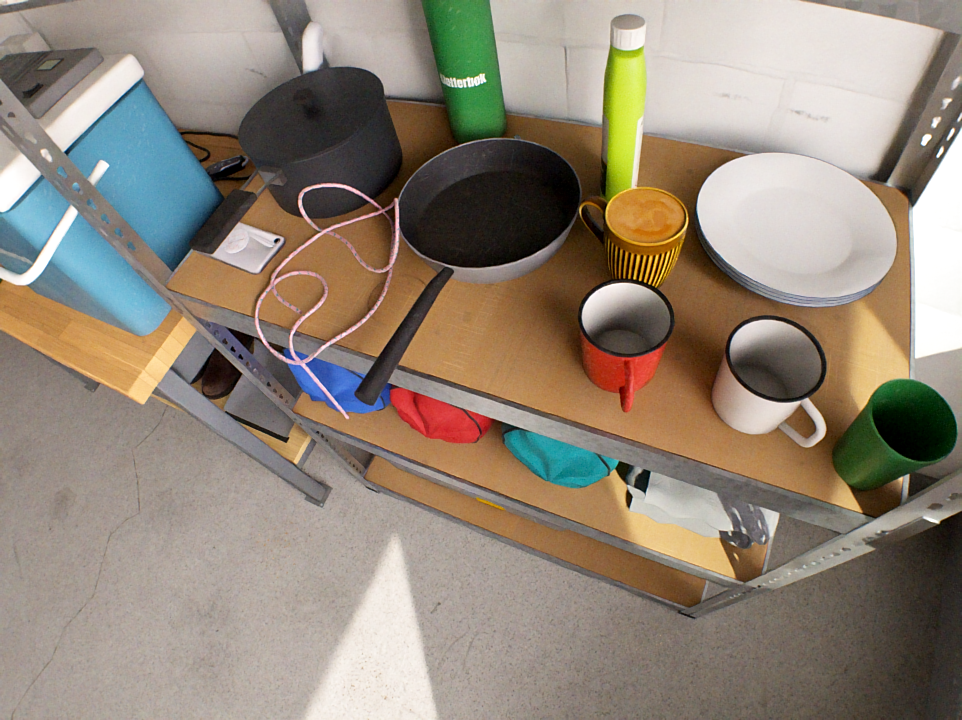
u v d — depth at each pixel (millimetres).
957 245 630
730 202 583
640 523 830
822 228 550
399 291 621
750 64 575
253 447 1140
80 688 1293
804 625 1121
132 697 1266
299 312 625
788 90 579
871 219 534
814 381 418
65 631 1382
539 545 1247
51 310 901
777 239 552
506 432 794
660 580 1163
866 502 423
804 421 468
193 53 934
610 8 590
